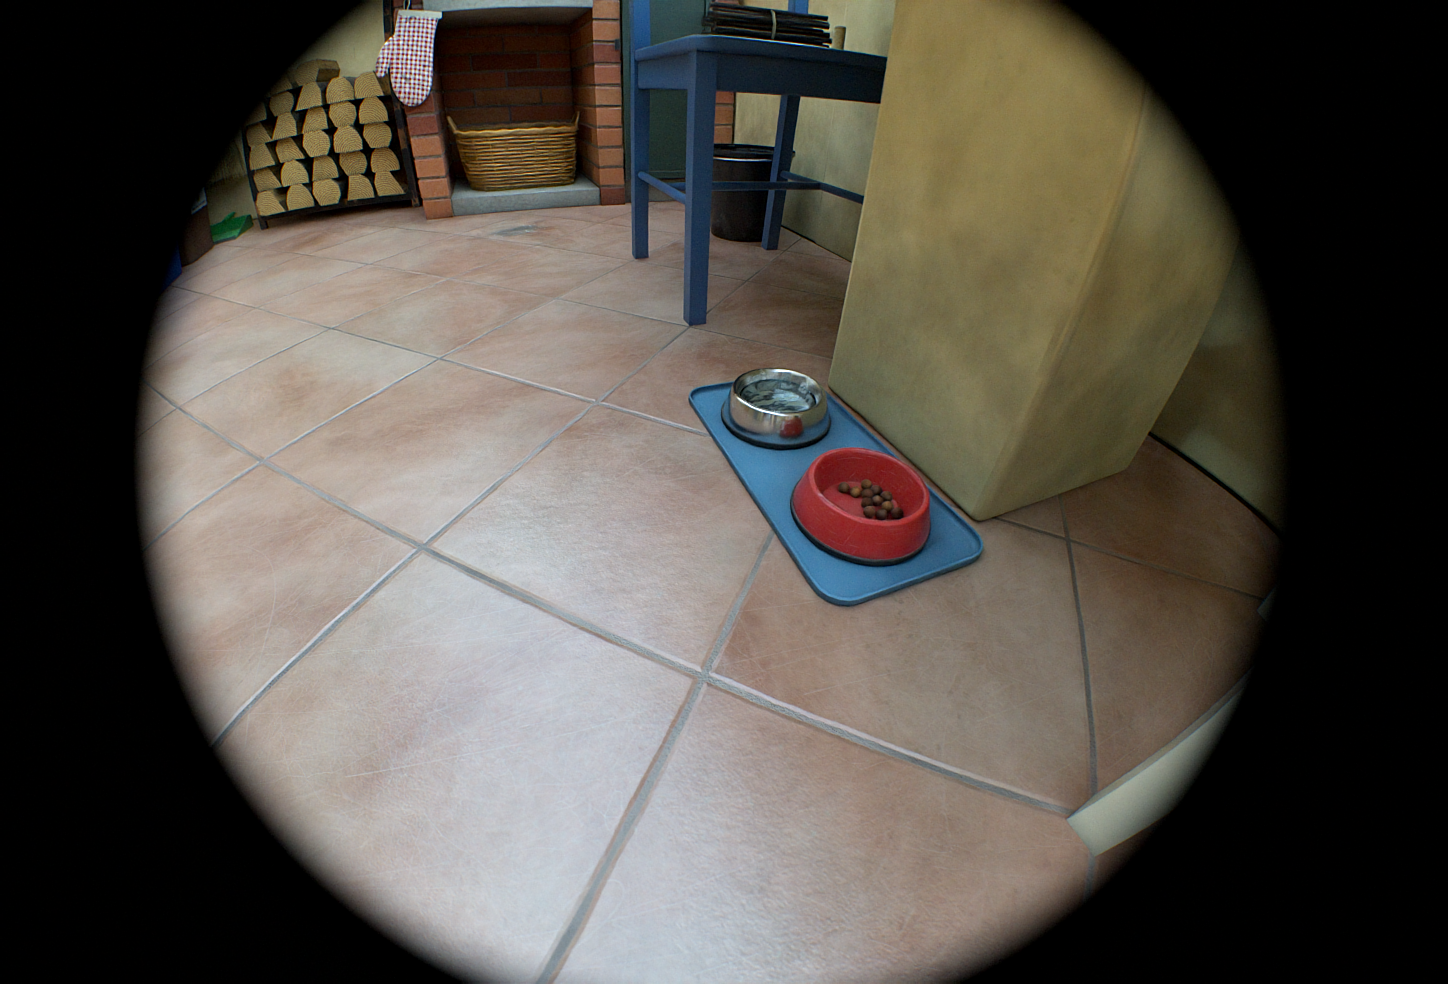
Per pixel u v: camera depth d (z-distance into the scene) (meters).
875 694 0.383
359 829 0.281
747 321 0.961
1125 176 0.320
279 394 0.692
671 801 0.317
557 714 0.360
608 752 0.340
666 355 0.830
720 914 0.266
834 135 1.254
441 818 0.295
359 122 1.562
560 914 0.260
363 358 0.787
